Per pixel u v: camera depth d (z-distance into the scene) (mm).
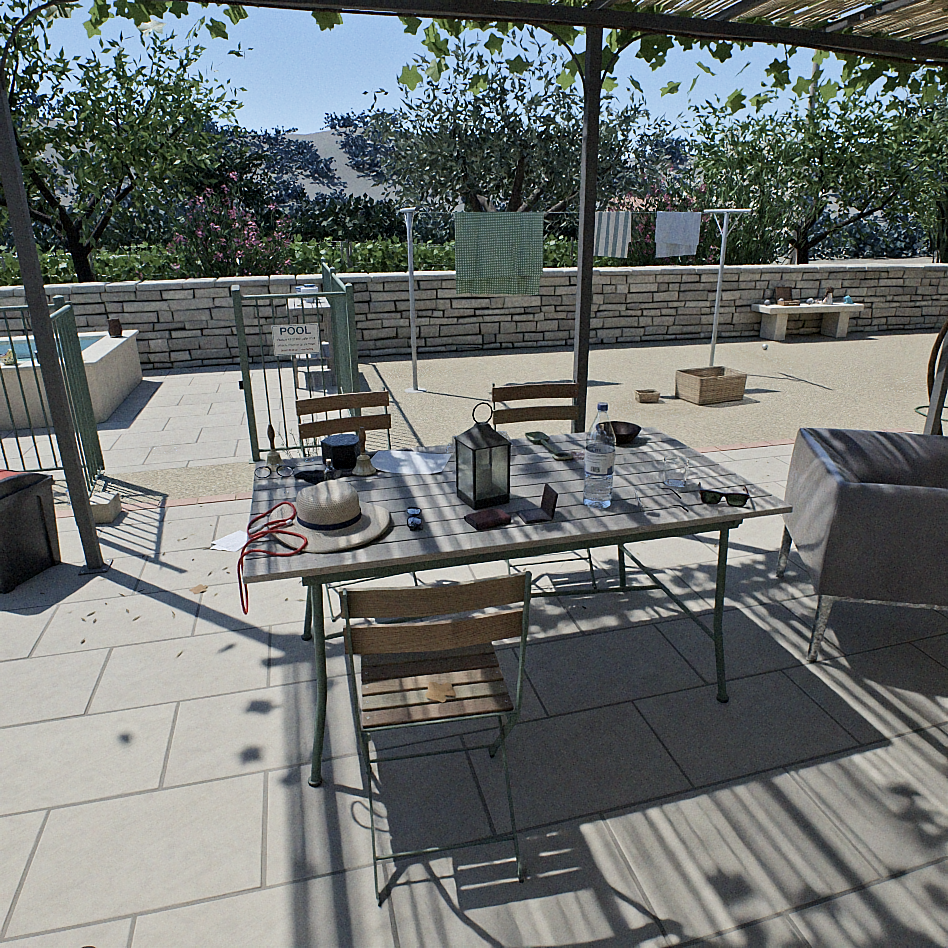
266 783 1985
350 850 1768
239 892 1651
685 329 9162
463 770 2032
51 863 1714
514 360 7902
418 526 1899
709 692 2359
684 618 2806
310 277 7679
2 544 2939
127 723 2217
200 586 3055
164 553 3364
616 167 10778
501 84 9284
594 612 2854
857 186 11241
